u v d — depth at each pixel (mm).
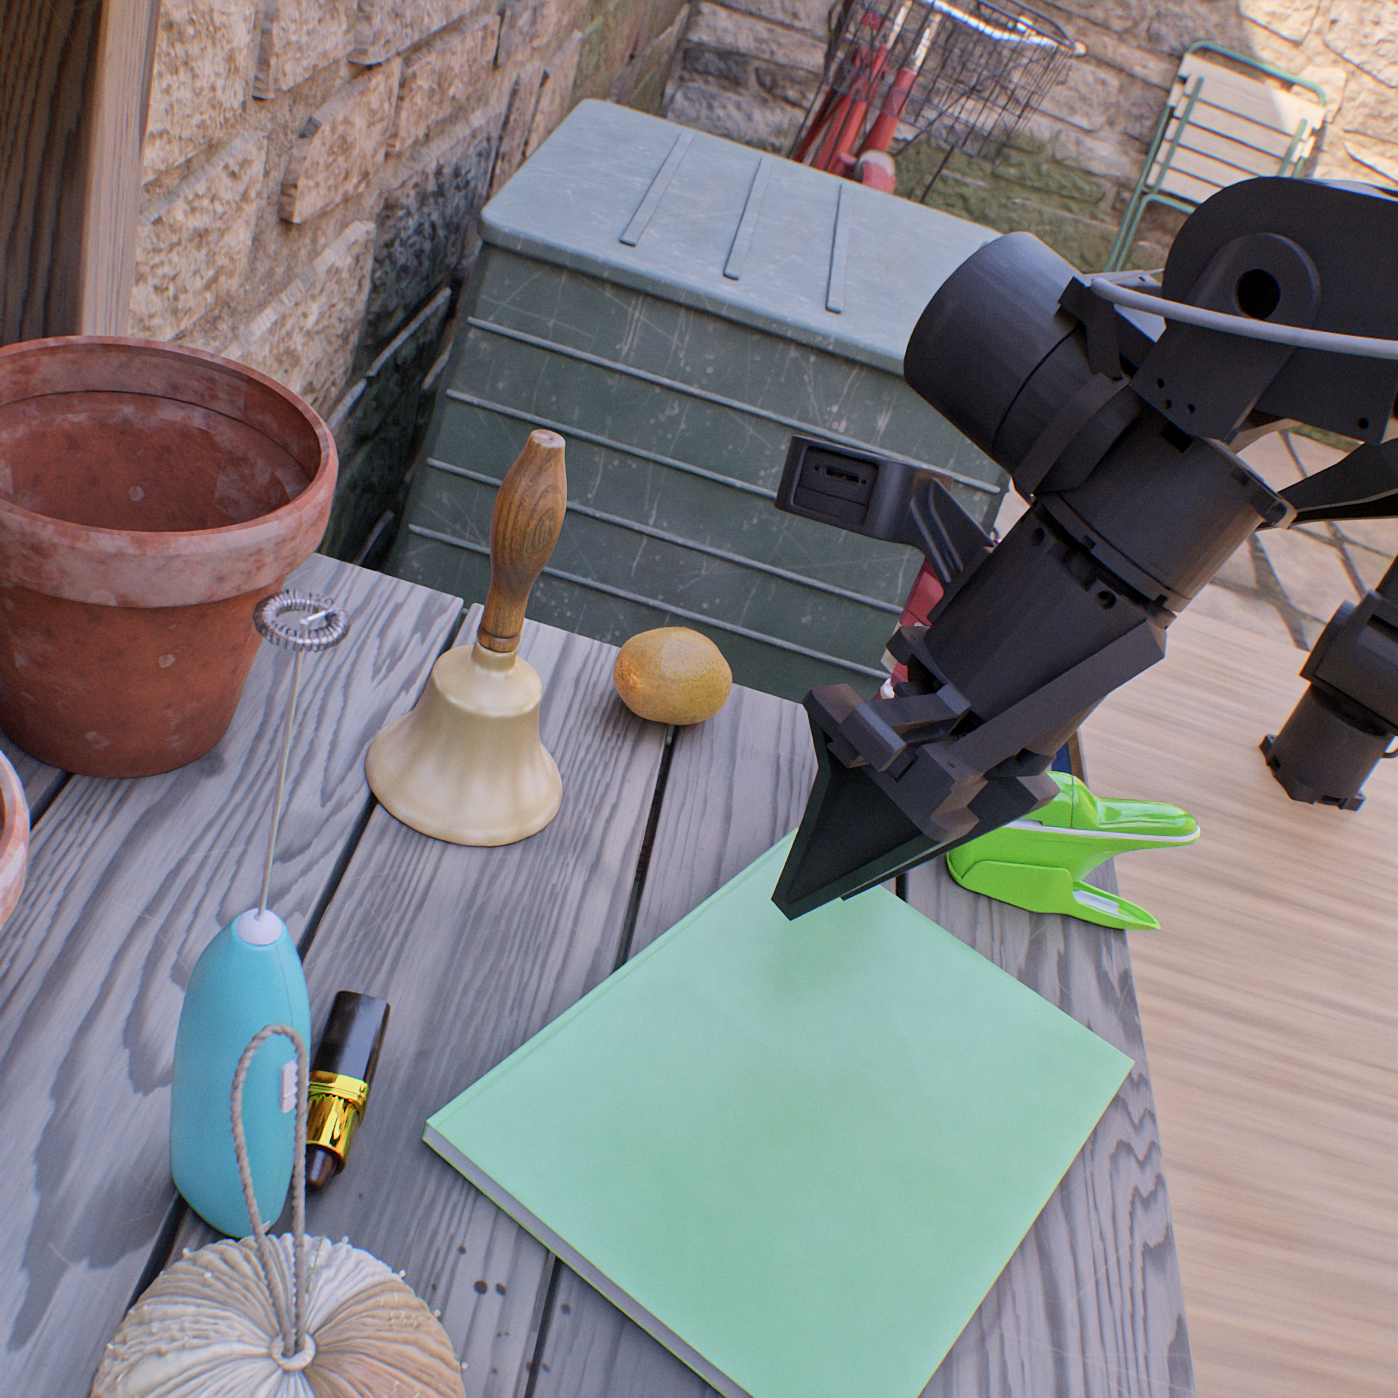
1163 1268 498
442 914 539
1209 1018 686
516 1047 499
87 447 564
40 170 539
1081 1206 512
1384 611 791
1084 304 411
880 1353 429
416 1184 444
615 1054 495
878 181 2275
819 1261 451
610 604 1471
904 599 1435
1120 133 3779
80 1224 399
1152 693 927
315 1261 334
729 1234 450
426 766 570
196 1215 413
